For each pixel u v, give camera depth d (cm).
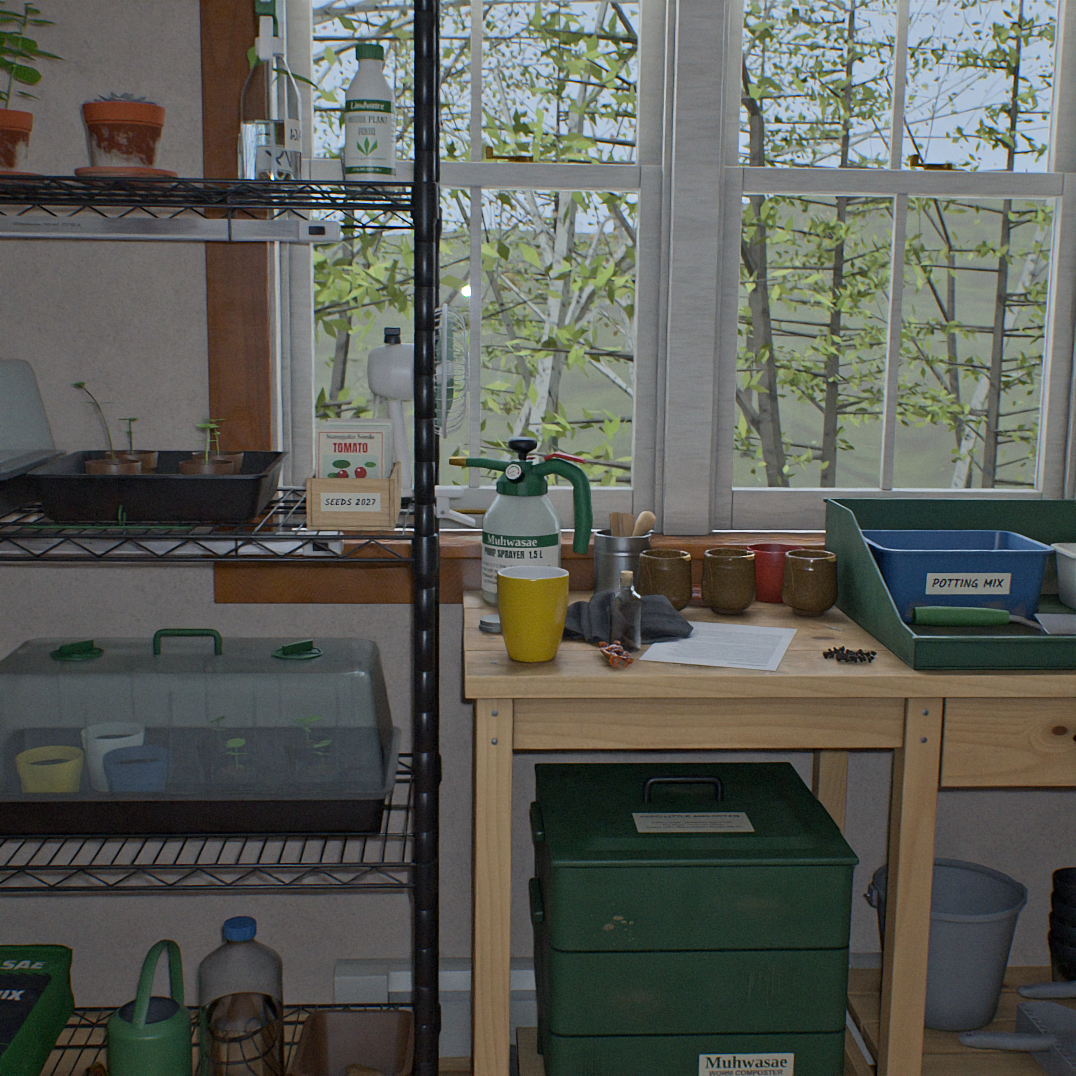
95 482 174.6
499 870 176.7
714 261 221.5
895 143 229.2
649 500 231.5
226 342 214.9
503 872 176.7
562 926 179.1
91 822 182.1
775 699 176.0
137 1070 190.5
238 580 220.9
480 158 226.1
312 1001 234.2
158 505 176.1
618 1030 181.6
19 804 180.7
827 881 179.9
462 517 200.2
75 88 209.7
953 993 207.3
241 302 214.0
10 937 229.8
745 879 179.3
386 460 176.8
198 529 220.9
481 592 220.0
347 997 227.1
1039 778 178.6
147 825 182.7
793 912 180.3
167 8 208.6
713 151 218.9
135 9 208.4
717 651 184.1
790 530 233.9
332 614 224.2
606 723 175.3
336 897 231.6
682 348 223.4
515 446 208.1
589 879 178.2
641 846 181.7
